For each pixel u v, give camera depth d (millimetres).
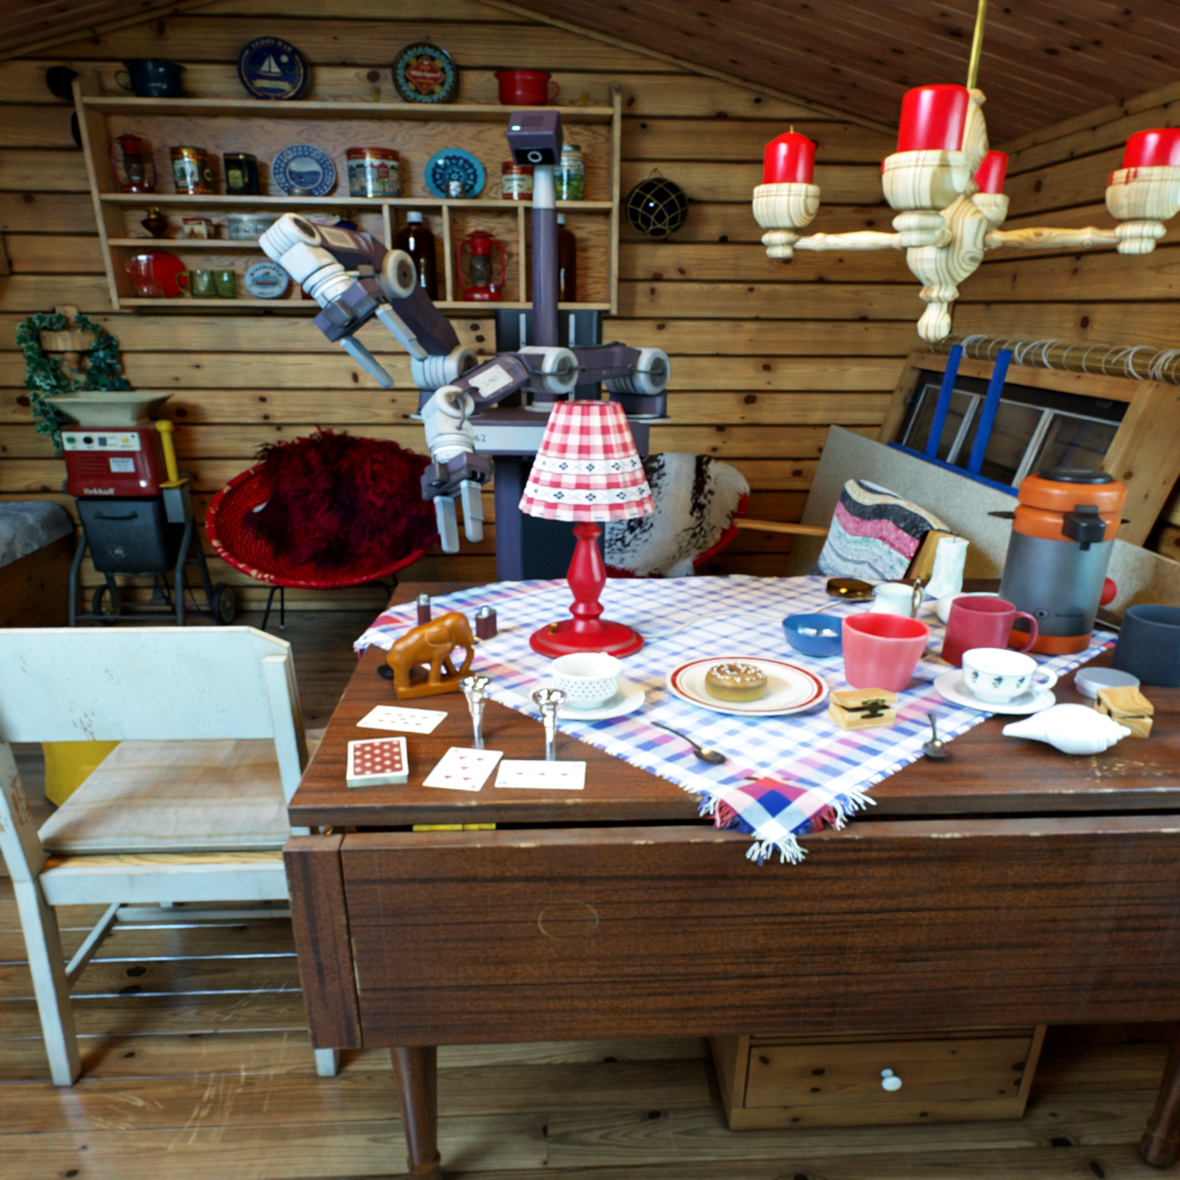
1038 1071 1452
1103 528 1217
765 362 3322
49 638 1159
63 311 3116
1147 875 973
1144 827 955
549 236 1878
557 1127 1345
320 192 2981
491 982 982
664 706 1158
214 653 1183
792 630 1300
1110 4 1835
